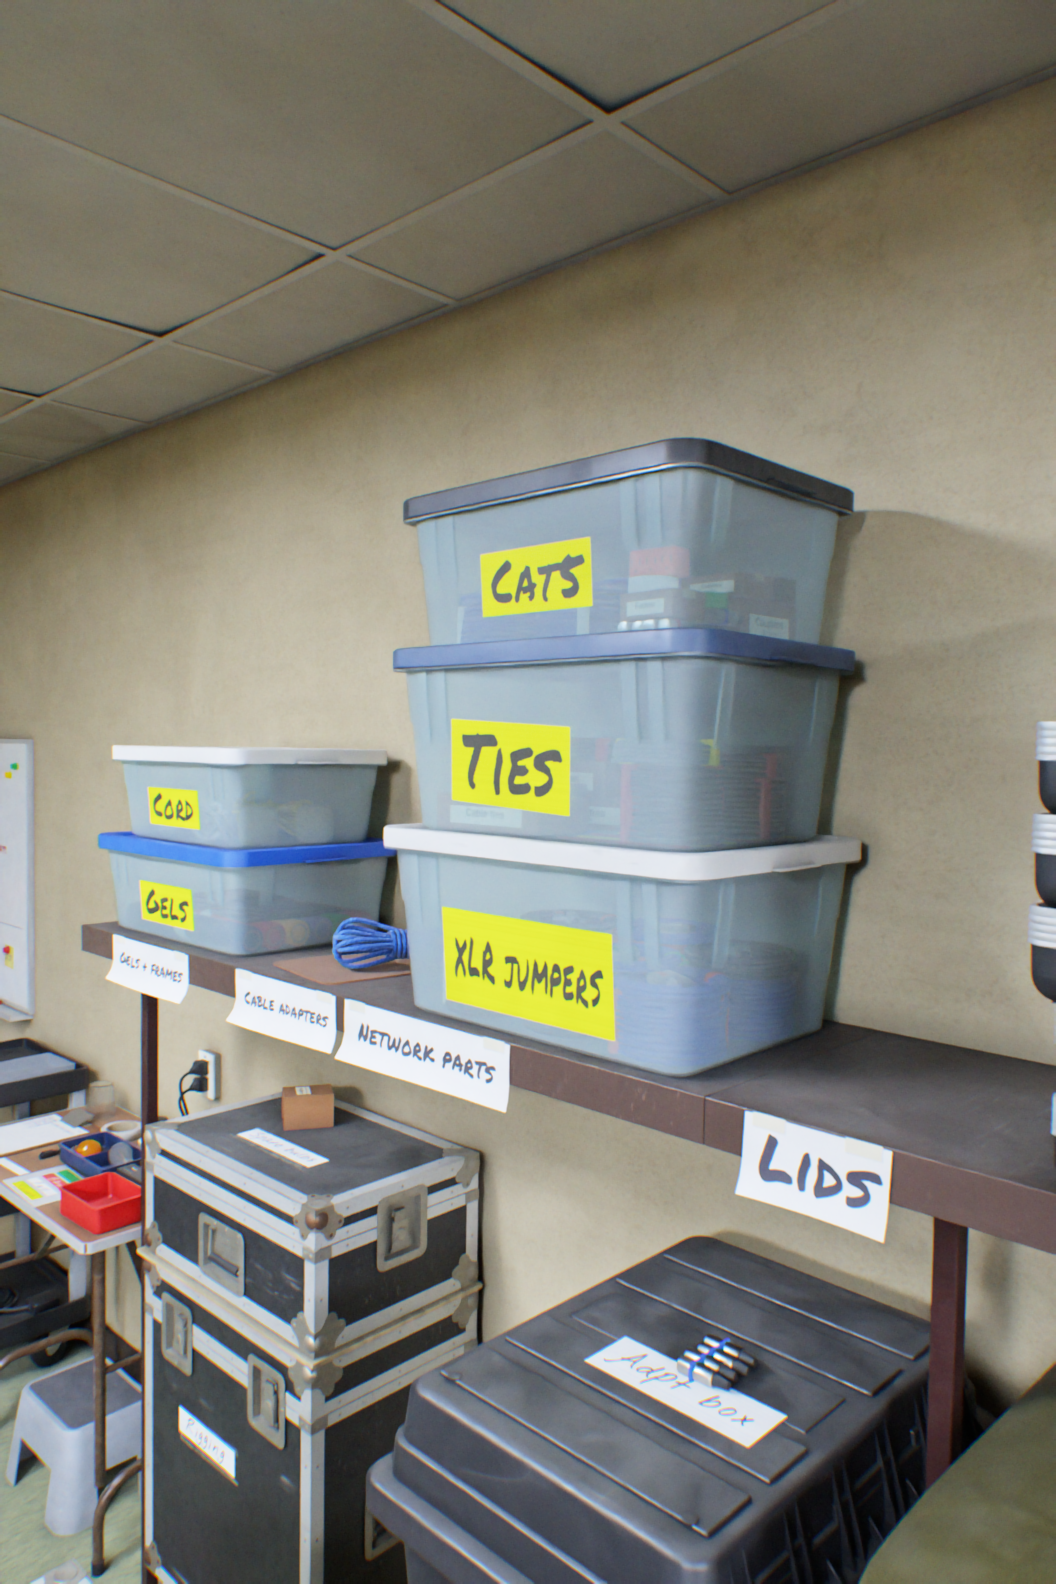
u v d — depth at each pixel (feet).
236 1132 7.286
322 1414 6.170
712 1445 3.683
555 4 4.156
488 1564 3.615
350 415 7.851
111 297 6.967
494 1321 7.035
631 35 4.335
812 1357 4.227
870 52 4.419
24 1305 10.777
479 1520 3.713
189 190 5.608
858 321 5.171
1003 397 4.722
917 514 4.996
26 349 7.915
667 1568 3.209
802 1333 4.400
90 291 6.872
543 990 4.752
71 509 10.996
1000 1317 4.819
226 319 7.316
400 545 7.503
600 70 4.586
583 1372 4.102
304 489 8.256
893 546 5.078
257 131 5.049
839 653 4.868
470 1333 6.984
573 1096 4.590
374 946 6.181
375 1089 7.828
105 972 10.709
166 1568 7.318
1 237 6.127
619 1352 4.238
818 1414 3.881
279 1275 6.329
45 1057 10.999
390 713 7.617
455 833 4.998
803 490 4.559
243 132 5.059
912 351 4.994
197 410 9.291
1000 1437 3.506
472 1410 3.884
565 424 6.447
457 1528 3.772
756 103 4.781
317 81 4.662
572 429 6.411
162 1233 7.258
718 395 5.715
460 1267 6.895
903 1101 4.120
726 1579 3.212
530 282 6.615
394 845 5.285
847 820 5.267
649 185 5.486
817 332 5.318
